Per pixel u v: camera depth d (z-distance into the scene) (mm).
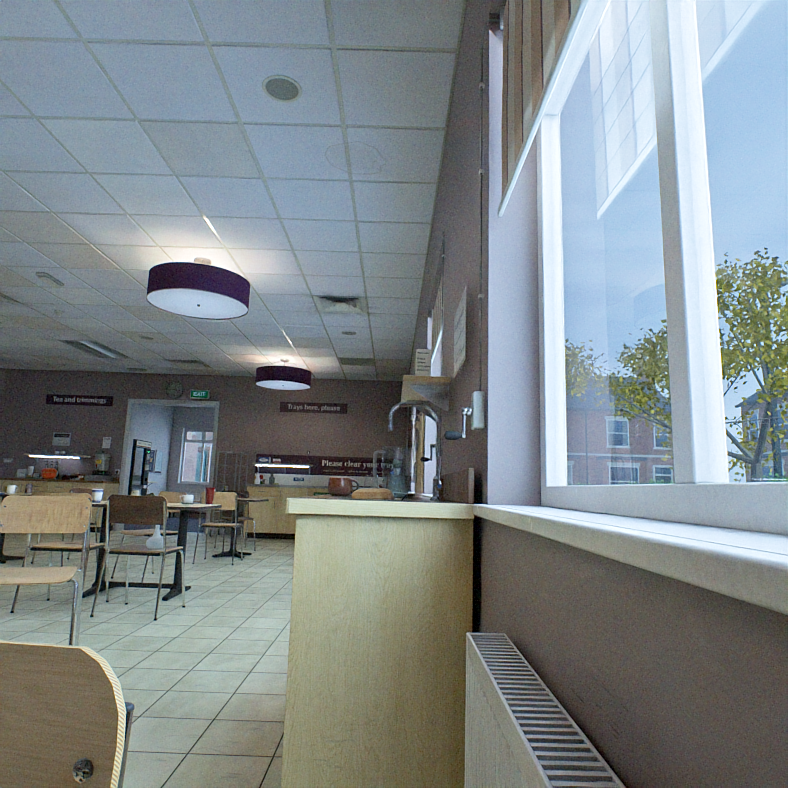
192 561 6805
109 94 3082
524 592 1074
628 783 591
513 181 1425
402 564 1581
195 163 3732
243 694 2560
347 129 3327
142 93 3066
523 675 915
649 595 559
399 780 1488
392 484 7736
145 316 7251
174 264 4892
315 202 4202
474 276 1921
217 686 2649
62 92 3076
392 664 1536
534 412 1553
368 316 6982
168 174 3886
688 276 802
